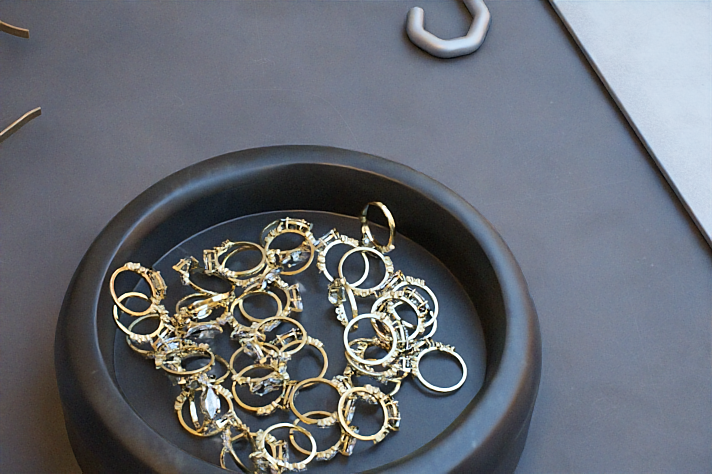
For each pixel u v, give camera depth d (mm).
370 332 553
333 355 546
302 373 540
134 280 559
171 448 488
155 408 527
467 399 536
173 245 575
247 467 513
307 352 546
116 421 494
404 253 579
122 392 505
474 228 558
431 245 577
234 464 513
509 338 525
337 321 556
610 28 703
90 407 499
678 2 718
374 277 571
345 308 560
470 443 496
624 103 670
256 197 582
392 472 486
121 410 497
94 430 498
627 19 708
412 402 534
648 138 656
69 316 523
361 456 518
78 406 504
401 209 576
